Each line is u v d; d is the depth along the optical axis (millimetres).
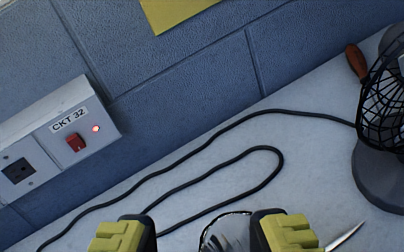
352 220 651
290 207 684
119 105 691
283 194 698
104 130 647
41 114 603
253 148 744
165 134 773
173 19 629
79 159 661
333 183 688
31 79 596
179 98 736
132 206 745
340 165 701
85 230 740
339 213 661
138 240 177
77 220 750
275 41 748
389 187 637
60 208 775
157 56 665
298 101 779
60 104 605
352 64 768
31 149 608
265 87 807
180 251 687
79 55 607
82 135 635
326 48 812
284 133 753
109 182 787
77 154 653
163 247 696
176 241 696
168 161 774
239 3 667
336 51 830
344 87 773
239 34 705
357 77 777
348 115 743
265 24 715
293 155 728
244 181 724
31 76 593
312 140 734
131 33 621
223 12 666
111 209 750
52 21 557
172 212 724
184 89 728
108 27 599
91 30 591
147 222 187
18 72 580
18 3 521
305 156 723
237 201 709
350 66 775
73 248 727
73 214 761
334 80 785
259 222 185
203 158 762
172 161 773
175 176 756
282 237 173
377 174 651
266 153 741
